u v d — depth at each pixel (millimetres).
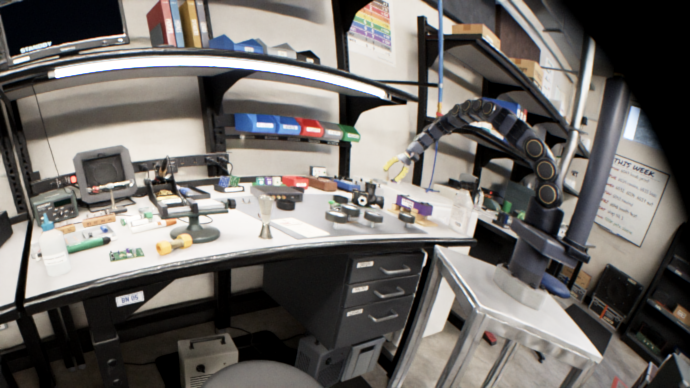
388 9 594
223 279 1498
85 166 958
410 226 730
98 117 1021
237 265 620
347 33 680
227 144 1179
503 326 396
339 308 850
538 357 1126
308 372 1238
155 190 972
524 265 368
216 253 618
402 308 888
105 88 940
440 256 611
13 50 566
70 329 1552
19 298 632
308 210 823
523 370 1100
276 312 1801
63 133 1039
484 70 586
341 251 638
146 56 551
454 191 1068
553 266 1104
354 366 1291
